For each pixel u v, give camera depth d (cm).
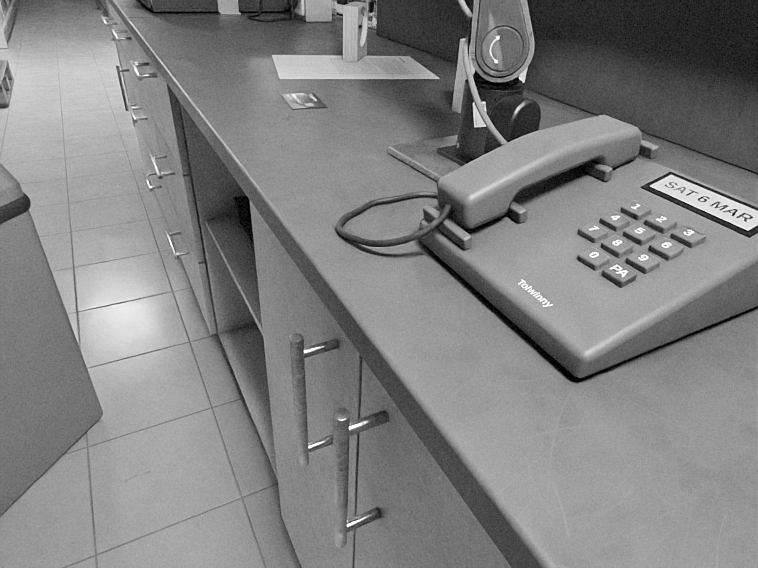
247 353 141.1
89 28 601.6
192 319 170.3
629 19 73.1
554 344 31.6
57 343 114.6
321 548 74.7
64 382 118.9
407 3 120.3
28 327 106.6
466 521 31.9
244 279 107.2
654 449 27.3
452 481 27.9
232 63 98.6
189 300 178.7
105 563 104.4
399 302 37.1
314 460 65.8
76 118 332.7
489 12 48.4
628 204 38.7
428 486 35.8
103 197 241.0
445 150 60.3
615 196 40.6
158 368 150.8
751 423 29.2
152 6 145.1
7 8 575.8
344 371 46.7
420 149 61.6
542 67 89.0
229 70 93.7
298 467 76.3
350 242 43.9
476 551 31.6
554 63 86.6
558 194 42.2
